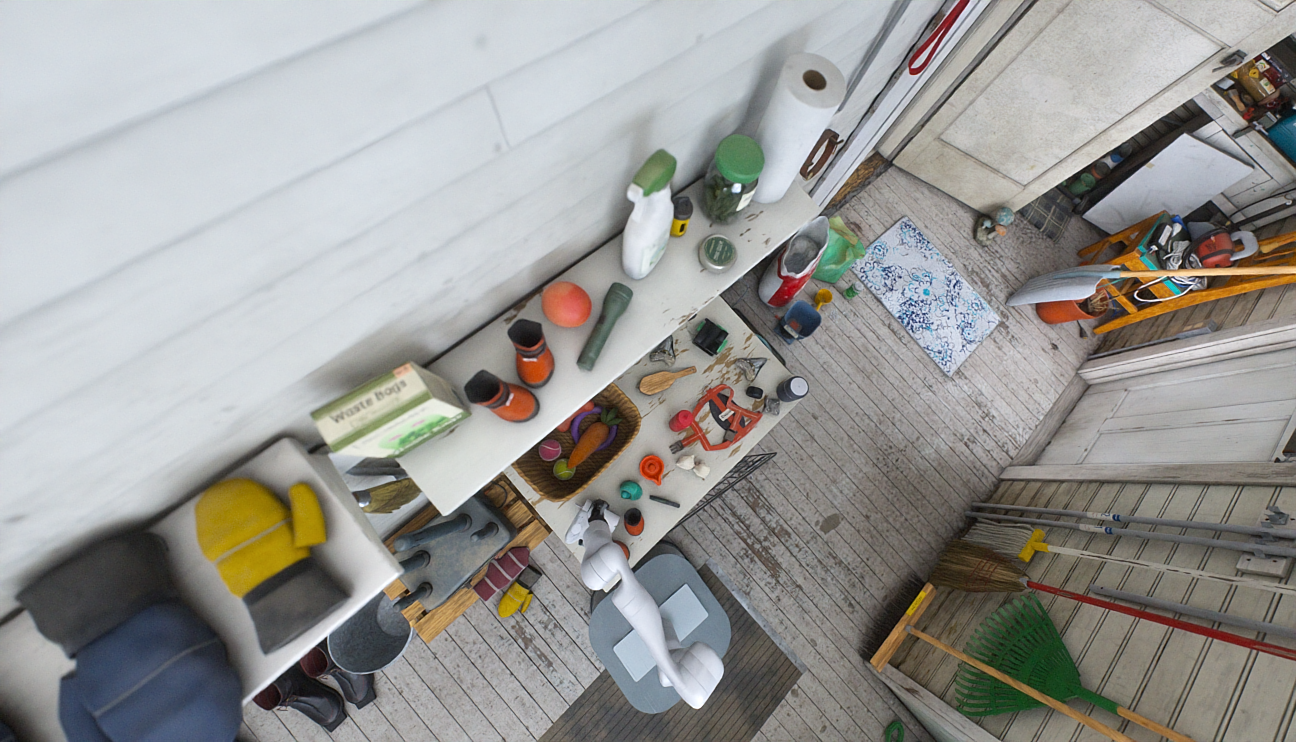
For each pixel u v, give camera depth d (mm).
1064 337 2558
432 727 1572
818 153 1345
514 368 684
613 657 1466
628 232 638
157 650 431
